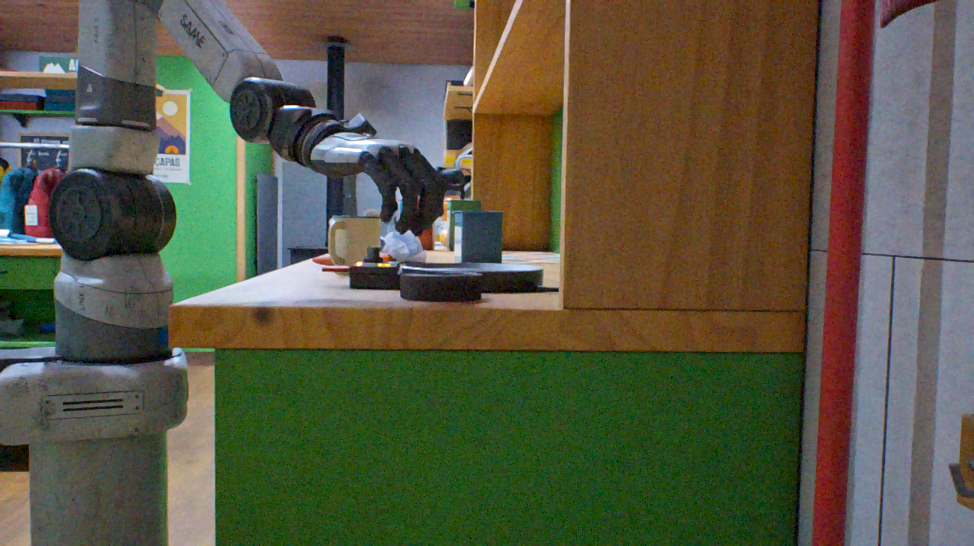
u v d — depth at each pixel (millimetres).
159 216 1070
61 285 1021
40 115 5992
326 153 833
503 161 2276
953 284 558
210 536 2457
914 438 600
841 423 597
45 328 3240
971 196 541
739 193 754
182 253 5192
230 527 739
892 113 634
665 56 741
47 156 6070
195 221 5185
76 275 1030
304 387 736
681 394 763
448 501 753
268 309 727
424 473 749
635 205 748
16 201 3730
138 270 1054
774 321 763
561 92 1872
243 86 889
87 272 1026
